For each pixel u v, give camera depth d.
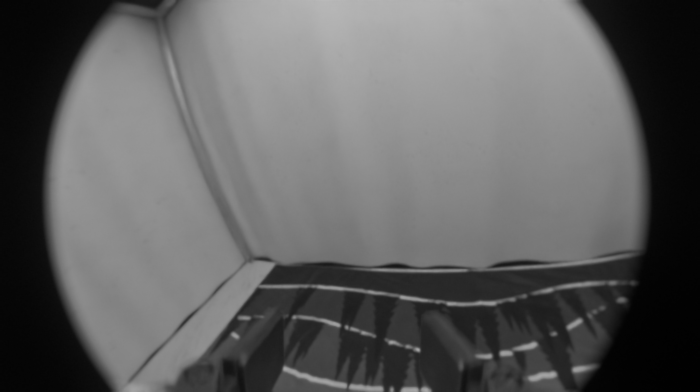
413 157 0.421
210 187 0.630
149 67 0.438
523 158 0.354
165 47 0.454
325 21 0.350
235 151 0.561
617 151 0.260
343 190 0.507
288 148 0.515
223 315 0.505
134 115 0.413
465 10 0.273
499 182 0.379
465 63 0.315
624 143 0.250
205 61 0.467
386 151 0.446
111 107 0.356
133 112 0.410
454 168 0.408
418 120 0.387
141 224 0.424
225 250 0.673
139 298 0.391
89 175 0.317
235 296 0.576
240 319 0.484
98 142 0.329
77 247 0.279
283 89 0.448
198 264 0.578
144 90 0.429
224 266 0.664
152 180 0.466
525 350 0.261
